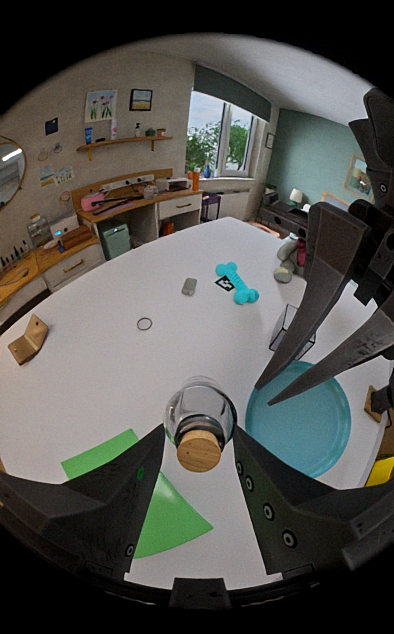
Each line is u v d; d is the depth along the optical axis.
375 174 0.055
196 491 0.206
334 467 0.220
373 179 0.062
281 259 0.546
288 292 0.518
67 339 0.352
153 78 0.373
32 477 0.139
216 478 0.223
